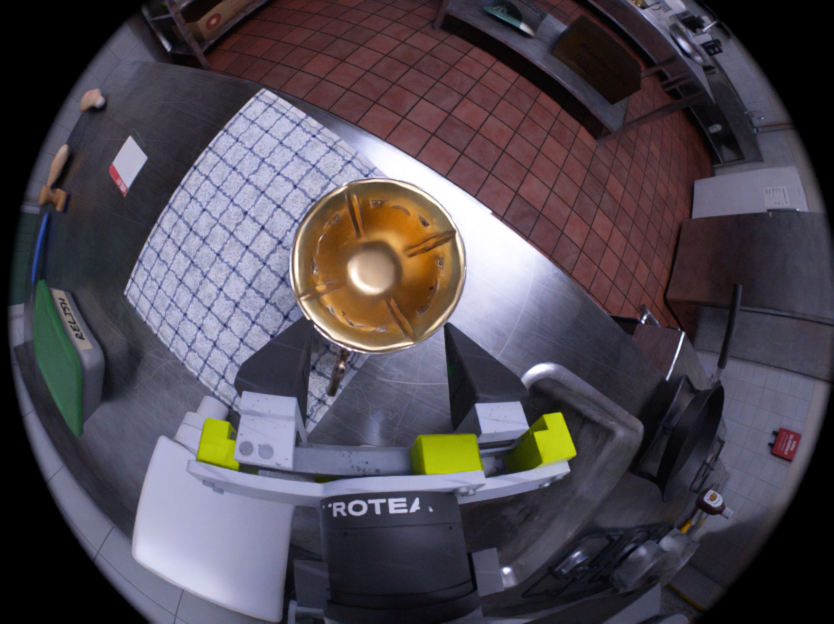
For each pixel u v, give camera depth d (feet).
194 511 0.373
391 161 0.755
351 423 0.797
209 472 0.238
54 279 0.413
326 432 0.783
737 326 3.218
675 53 1.280
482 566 0.238
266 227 0.688
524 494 0.961
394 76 3.431
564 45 2.881
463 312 0.837
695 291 4.039
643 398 1.080
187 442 0.495
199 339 0.666
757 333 2.681
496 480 0.327
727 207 3.759
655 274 4.859
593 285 4.435
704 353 5.043
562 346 0.926
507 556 1.003
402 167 0.764
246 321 0.697
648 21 1.118
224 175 0.640
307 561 0.207
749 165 3.802
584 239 4.323
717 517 2.174
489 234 0.834
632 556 1.281
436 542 0.228
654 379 1.089
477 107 3.745
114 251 0.558
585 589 1.481
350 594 0.173
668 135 4.915
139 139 0.524
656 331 1.459
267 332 0.713
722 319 3.562
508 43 3.117
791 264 1.483
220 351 0.684
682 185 5.082
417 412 0.835
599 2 3.303
